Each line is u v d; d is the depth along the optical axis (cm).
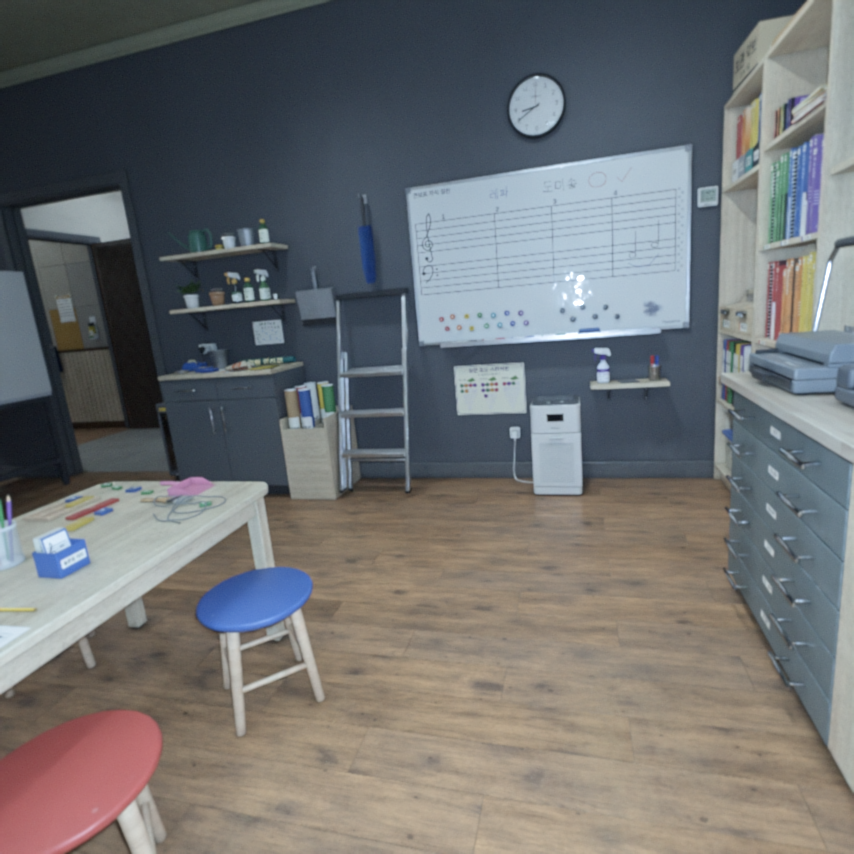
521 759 128.5
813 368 132.3
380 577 222.0
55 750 100.6
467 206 299.5
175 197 346.4
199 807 123.5
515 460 328.5
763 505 151.3
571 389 309.9
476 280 307.6
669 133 268.2
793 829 106.7
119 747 99.9
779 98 203.1
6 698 167.5
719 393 287.1
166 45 324.5
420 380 332.3
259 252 339.1
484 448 331.8
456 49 284.2
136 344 583.7
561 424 284.6
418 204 306.1
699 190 269.1
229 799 124.8
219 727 147.4
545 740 133.4
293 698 156.1
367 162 309.8
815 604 119.1
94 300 600.8
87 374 627.3
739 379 163.6
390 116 300.7
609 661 159.6
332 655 174.1
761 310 220.9
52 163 364.2
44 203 381.7
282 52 307.8
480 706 146.5
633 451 308.9
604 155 277.9
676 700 142.4
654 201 275.2
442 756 131.4
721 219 268.9
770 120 205.4
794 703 137.9
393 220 313.7
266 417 321.0
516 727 138.2
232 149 329.0
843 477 104.9
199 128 331.3
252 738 142.5
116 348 591.6
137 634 196.3
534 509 278.3
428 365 328.7
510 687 152.6
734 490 179.3
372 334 333.4
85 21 305.1
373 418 346.6
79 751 99.8
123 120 343.3
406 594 207.1
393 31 290.1
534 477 295.3
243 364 334.7
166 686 166.3
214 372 326.8
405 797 121.3
